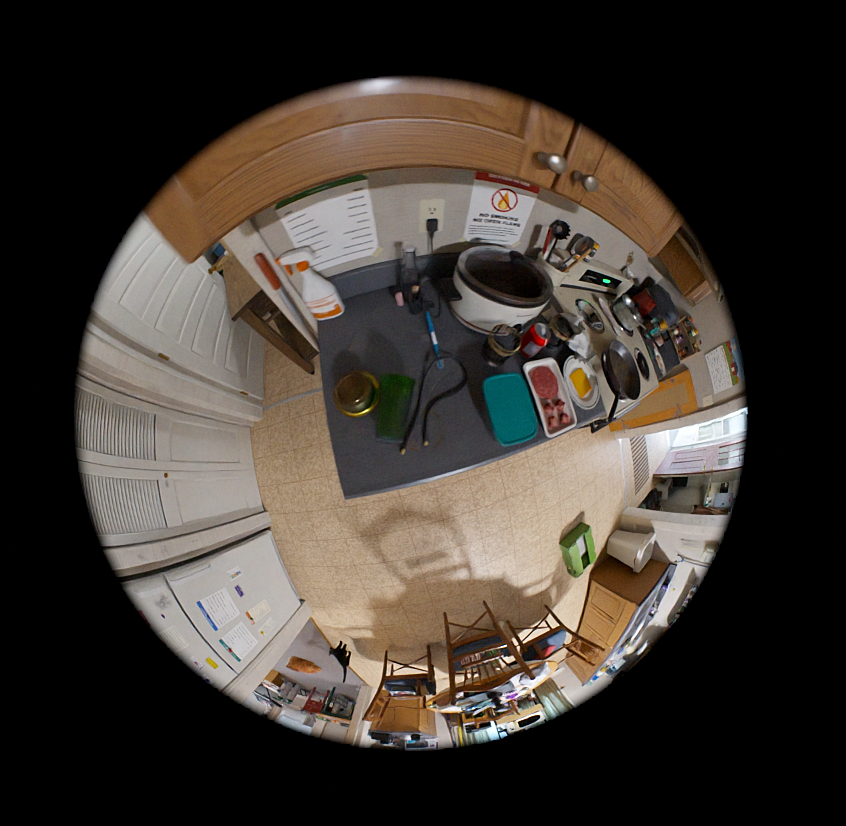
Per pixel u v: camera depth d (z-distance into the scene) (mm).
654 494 1112
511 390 456
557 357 535
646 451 1277
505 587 1145
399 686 508
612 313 584
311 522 1298
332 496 1339
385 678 589
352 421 511
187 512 556
